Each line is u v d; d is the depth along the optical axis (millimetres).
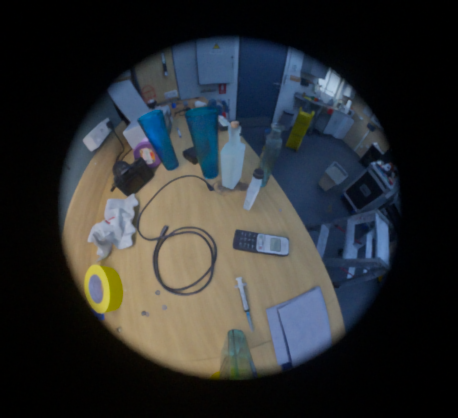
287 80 1489
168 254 257
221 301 211
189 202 331
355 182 1121
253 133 2269
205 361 134
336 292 841
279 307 197
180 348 147
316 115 2171
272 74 1401
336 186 1586
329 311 180
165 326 172
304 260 252
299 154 1952
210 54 894
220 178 378
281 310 188
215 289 223
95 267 177
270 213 317
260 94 1768
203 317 192
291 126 2632
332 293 203
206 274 234
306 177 1641
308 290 215
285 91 1745
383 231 417
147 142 326
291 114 2011
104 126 317
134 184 323
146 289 211
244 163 418
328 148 2230
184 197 339
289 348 142
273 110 2143
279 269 244
